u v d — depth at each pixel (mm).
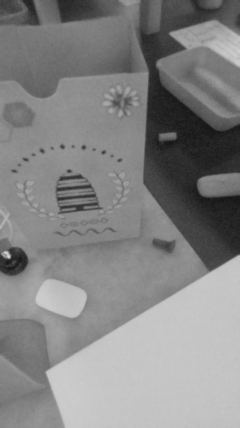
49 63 261
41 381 276
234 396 256
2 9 787
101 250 397
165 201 437
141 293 362
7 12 777
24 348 279
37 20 772
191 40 695
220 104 558
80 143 241
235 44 681
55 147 242
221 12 774
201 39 697
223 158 483
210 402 258
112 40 256
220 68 588
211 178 438
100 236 386
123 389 277
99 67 274
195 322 289
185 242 401
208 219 418
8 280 376
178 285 367
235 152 490
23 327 282
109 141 241
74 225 352
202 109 513
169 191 447
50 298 351
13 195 286
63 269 382
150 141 509
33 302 359
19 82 276
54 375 292
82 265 385
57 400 284
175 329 290
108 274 377
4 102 201
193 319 291
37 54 253
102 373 286
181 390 266
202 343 280
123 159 262
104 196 308
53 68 265
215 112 480
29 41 242
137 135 239
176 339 286
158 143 506
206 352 276
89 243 399
